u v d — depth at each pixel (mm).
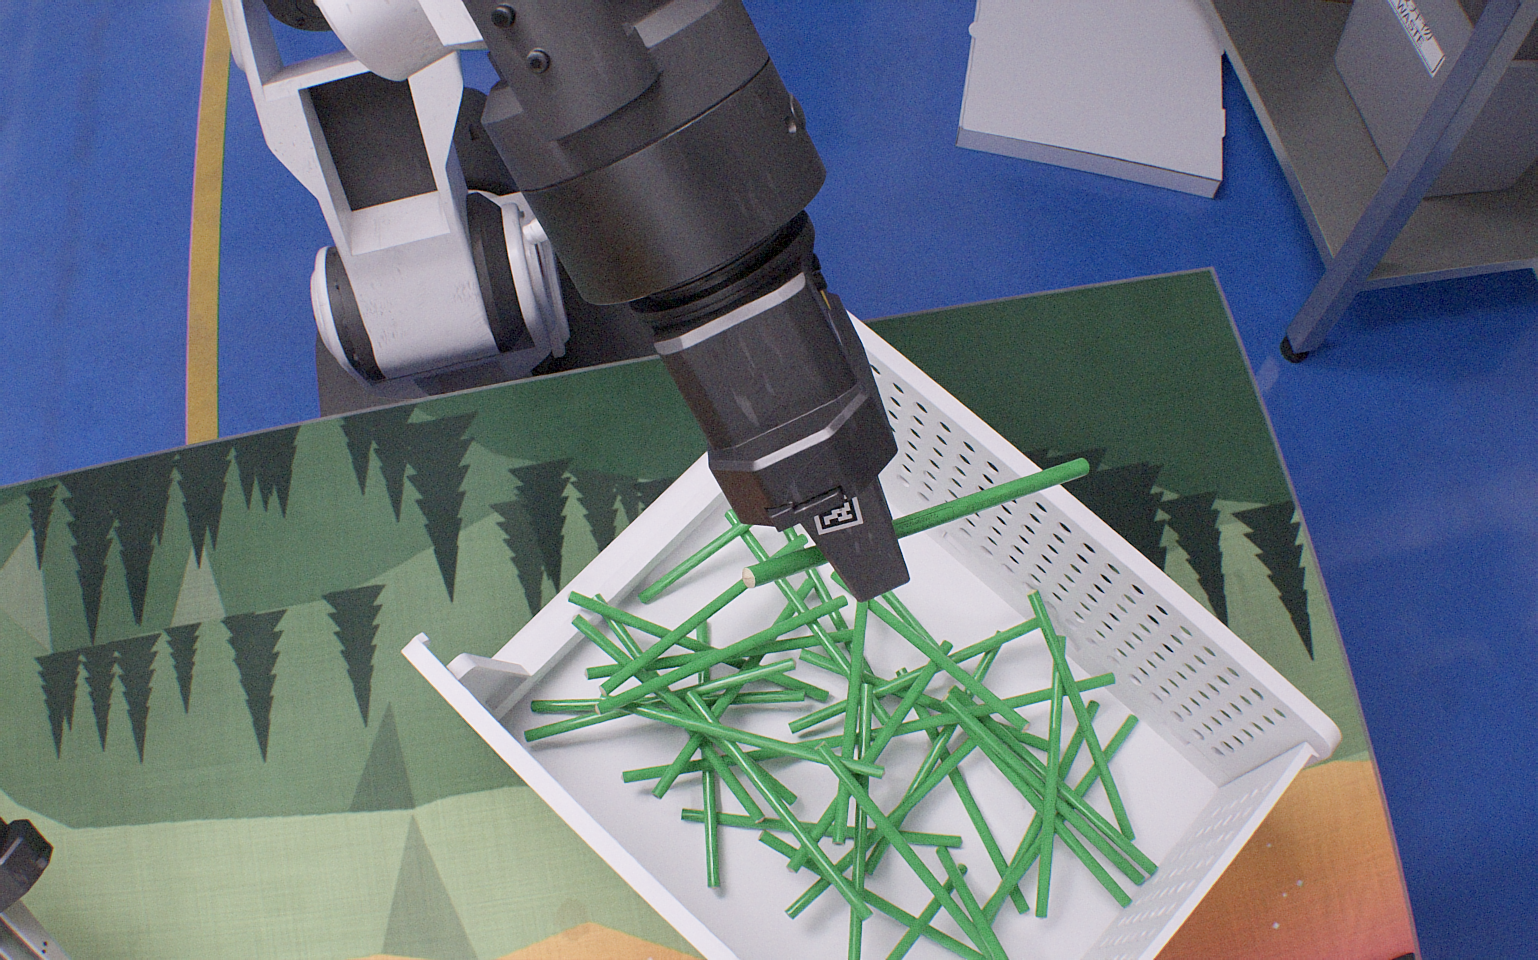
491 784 821
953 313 949
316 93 943
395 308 1056
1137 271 1828
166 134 1949
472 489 899
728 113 365
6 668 847
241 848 802
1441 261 1585
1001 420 916
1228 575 871
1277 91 1690
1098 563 708
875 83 1957
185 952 773
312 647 856
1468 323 1800
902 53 1981
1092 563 714
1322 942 772
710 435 406
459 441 913
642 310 411
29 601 867
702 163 365
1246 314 1802
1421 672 1596
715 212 371
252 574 875
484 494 897
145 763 823
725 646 845
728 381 395
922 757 816
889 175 1890
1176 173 1843
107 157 1936
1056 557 744
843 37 1994
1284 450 1720
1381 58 1568
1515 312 1810
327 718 837
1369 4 1555
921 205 1870
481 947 781
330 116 963
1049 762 777
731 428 402
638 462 906
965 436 720
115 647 854
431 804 816
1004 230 1853
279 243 1859
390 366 1099
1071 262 1833
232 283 1834
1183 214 1866
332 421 920
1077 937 770
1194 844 728
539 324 1136
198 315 1813
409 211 1037
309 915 786
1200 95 1893
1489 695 1580
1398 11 1478
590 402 923
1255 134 1928
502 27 316
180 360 1786
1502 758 1546
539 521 890
